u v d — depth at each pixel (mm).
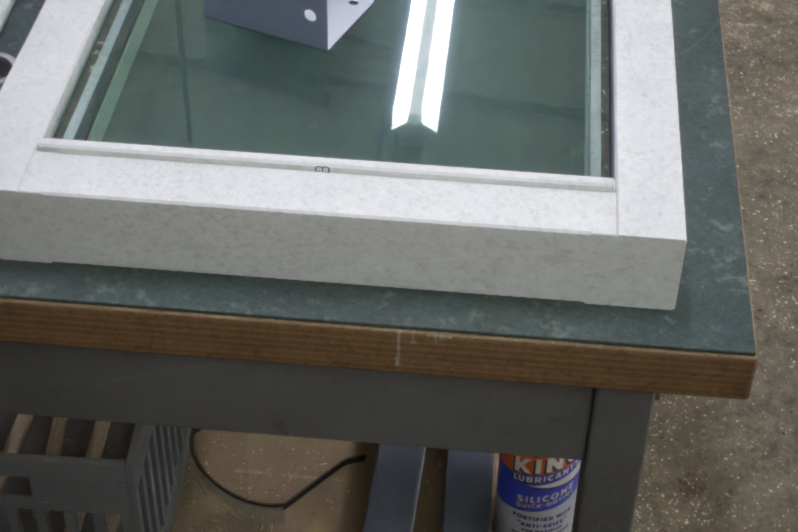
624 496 1113
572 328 960
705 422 2084
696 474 2015
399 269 974
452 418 1090
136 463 1444
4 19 1204
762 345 2197
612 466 1094
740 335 958
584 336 955
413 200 961
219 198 960
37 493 1461
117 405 1114
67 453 1720
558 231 942
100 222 972
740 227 1036
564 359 962
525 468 1544
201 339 981
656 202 963
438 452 1741
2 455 1434
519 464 1546
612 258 951
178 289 981
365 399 1086
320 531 1654
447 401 1079
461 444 1106
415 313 968
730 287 991
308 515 1670
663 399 2115
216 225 965
